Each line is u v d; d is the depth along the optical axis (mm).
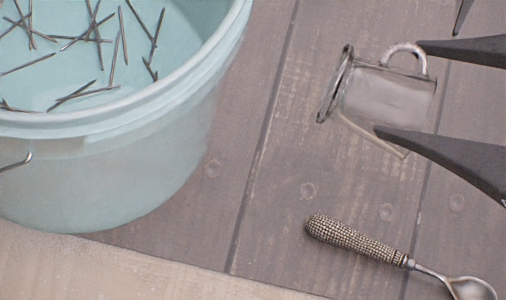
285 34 1236
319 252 1150
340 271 1144
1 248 1135
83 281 1128
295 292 1137
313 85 1216
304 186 1175
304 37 1236
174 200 1161
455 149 825
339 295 1135
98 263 1136
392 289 1140
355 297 1135
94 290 1126
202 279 1136
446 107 1216
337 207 1168
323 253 1150
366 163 1187
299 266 1144
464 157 818
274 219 1160
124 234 1146
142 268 1137
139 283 1131
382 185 1180
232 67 1218
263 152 1185
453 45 877
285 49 1229
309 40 1235
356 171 1184
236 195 1167
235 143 1187
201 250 1144
